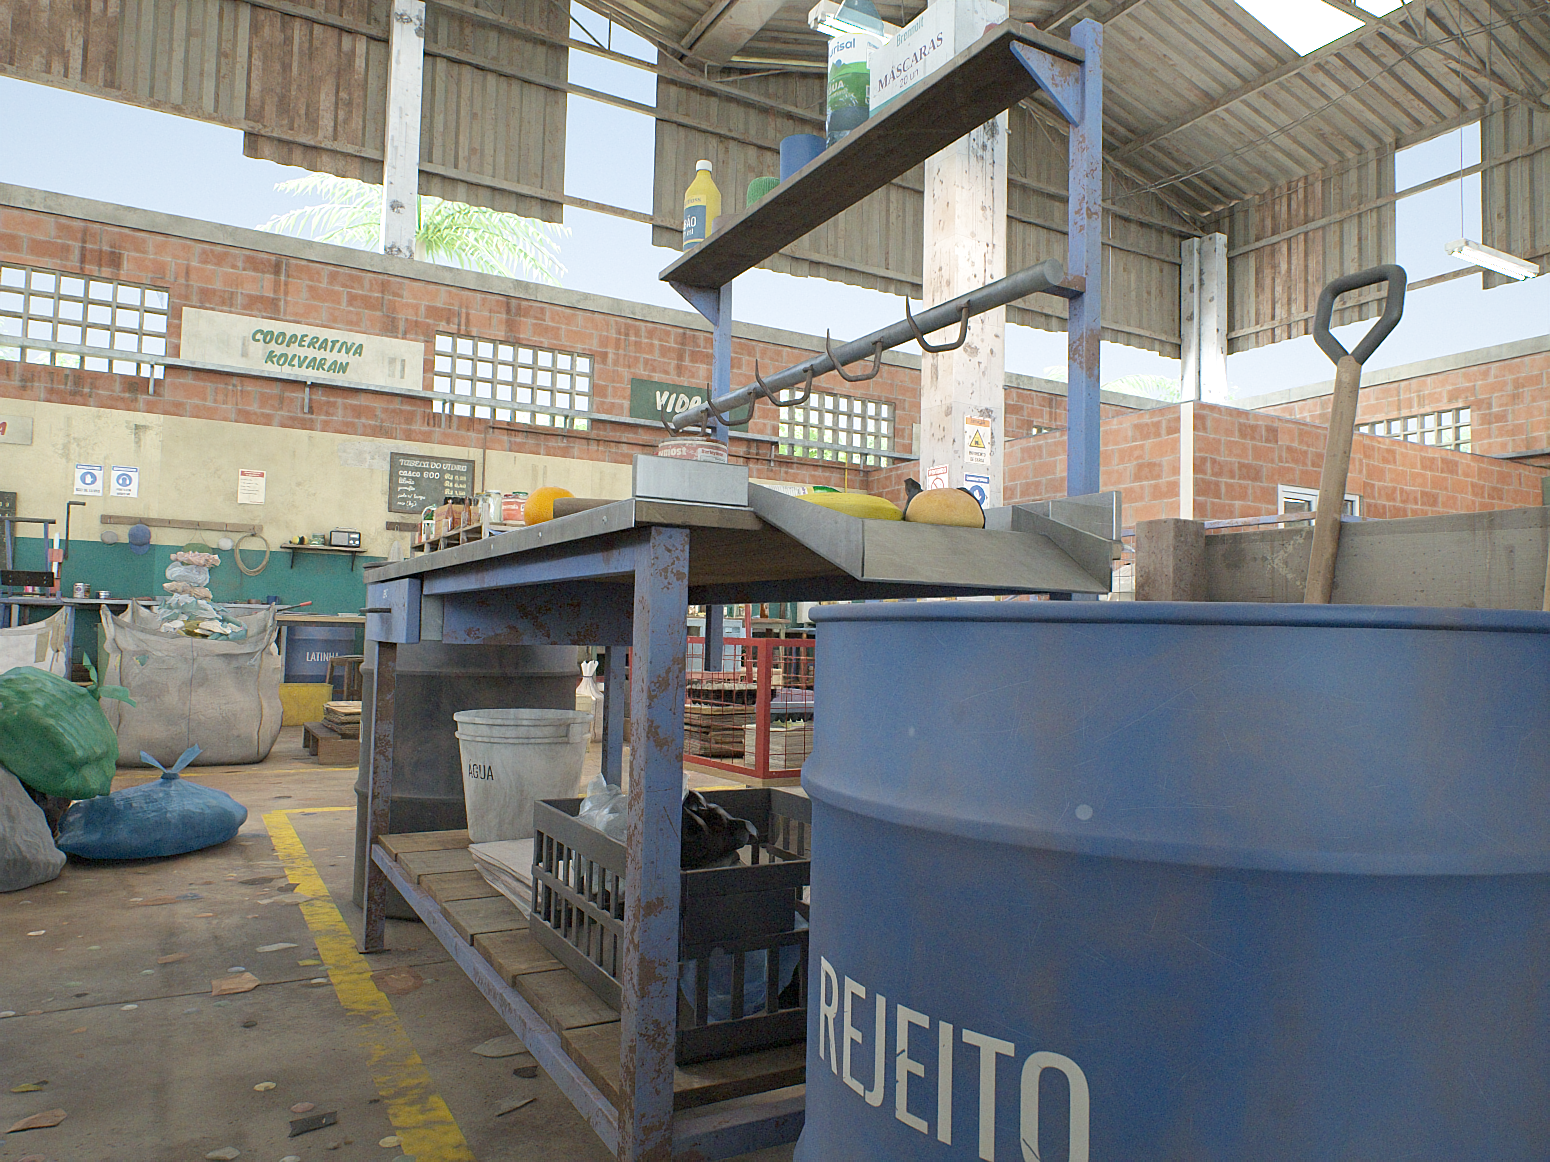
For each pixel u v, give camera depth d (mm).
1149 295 15444
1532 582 1161
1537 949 552
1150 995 552
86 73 9039
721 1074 1075
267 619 5892
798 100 12578
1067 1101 567
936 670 635
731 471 1004
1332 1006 532
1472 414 12113
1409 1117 530
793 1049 1145
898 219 13244
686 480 980
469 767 2165
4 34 8738
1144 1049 551
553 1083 1630
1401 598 1285
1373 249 13526
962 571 1001
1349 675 541
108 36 9101
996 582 997
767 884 1143
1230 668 549
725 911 1117
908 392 12826
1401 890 532
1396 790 538
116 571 8732
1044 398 13919
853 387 12432
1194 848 540
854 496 1171
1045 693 586
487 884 1855
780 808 1697
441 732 2523
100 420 8716
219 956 2212
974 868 607
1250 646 548
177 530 8960
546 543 1174
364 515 9699
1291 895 537
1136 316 15294
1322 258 14145
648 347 11165
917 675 646
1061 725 581
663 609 986
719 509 996
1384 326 1357
